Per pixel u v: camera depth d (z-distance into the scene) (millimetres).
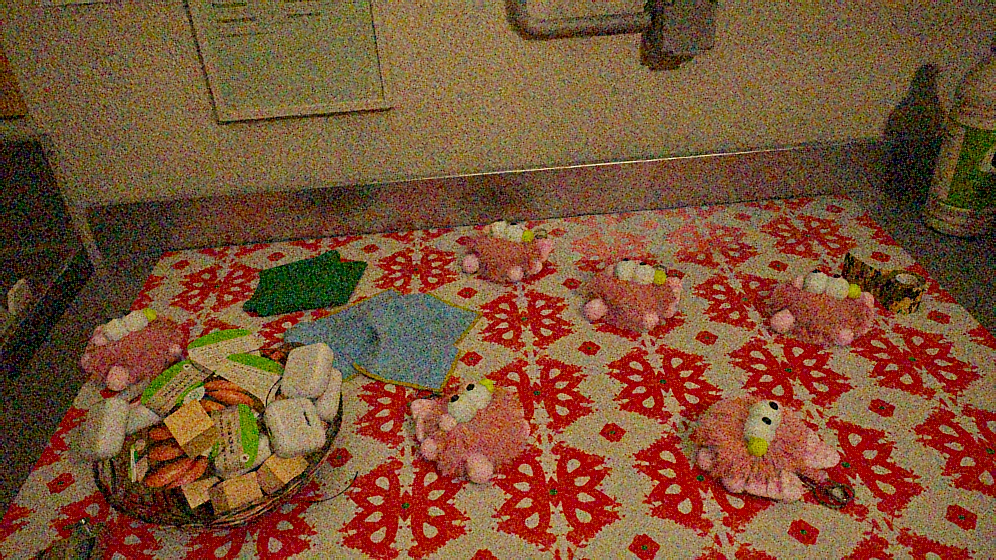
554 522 645
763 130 1089
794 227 1038
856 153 1081
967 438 696
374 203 1074
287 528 656
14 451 759
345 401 791
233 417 655
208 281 1011
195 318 939
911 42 1034
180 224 1071
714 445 671
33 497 705
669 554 611
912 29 1025
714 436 664
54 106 1004
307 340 854
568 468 695
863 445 697
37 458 749
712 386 777
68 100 1001
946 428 708
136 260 1073
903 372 777
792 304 836
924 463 674
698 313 884
